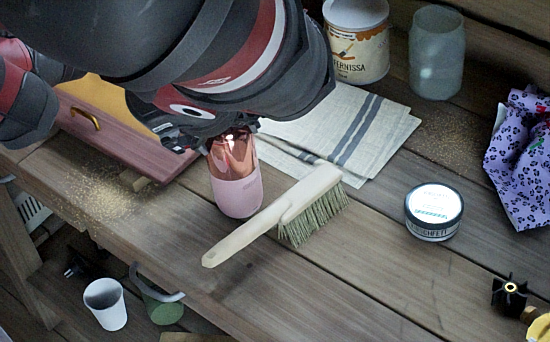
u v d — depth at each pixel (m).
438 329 1.054
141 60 0.388
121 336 1.872
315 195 1.150
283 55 0.525
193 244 1.184
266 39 0.486
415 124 1.296
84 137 1.302
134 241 1.198
